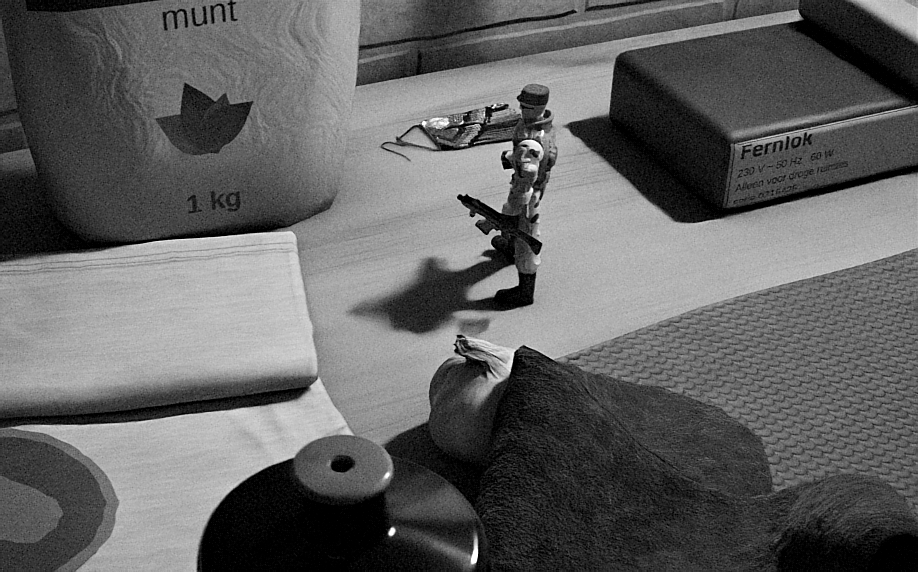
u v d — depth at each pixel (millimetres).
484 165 780
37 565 516
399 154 786
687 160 753
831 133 746
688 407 604
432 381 581
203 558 286
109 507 546
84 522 536
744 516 543
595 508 526
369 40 854
